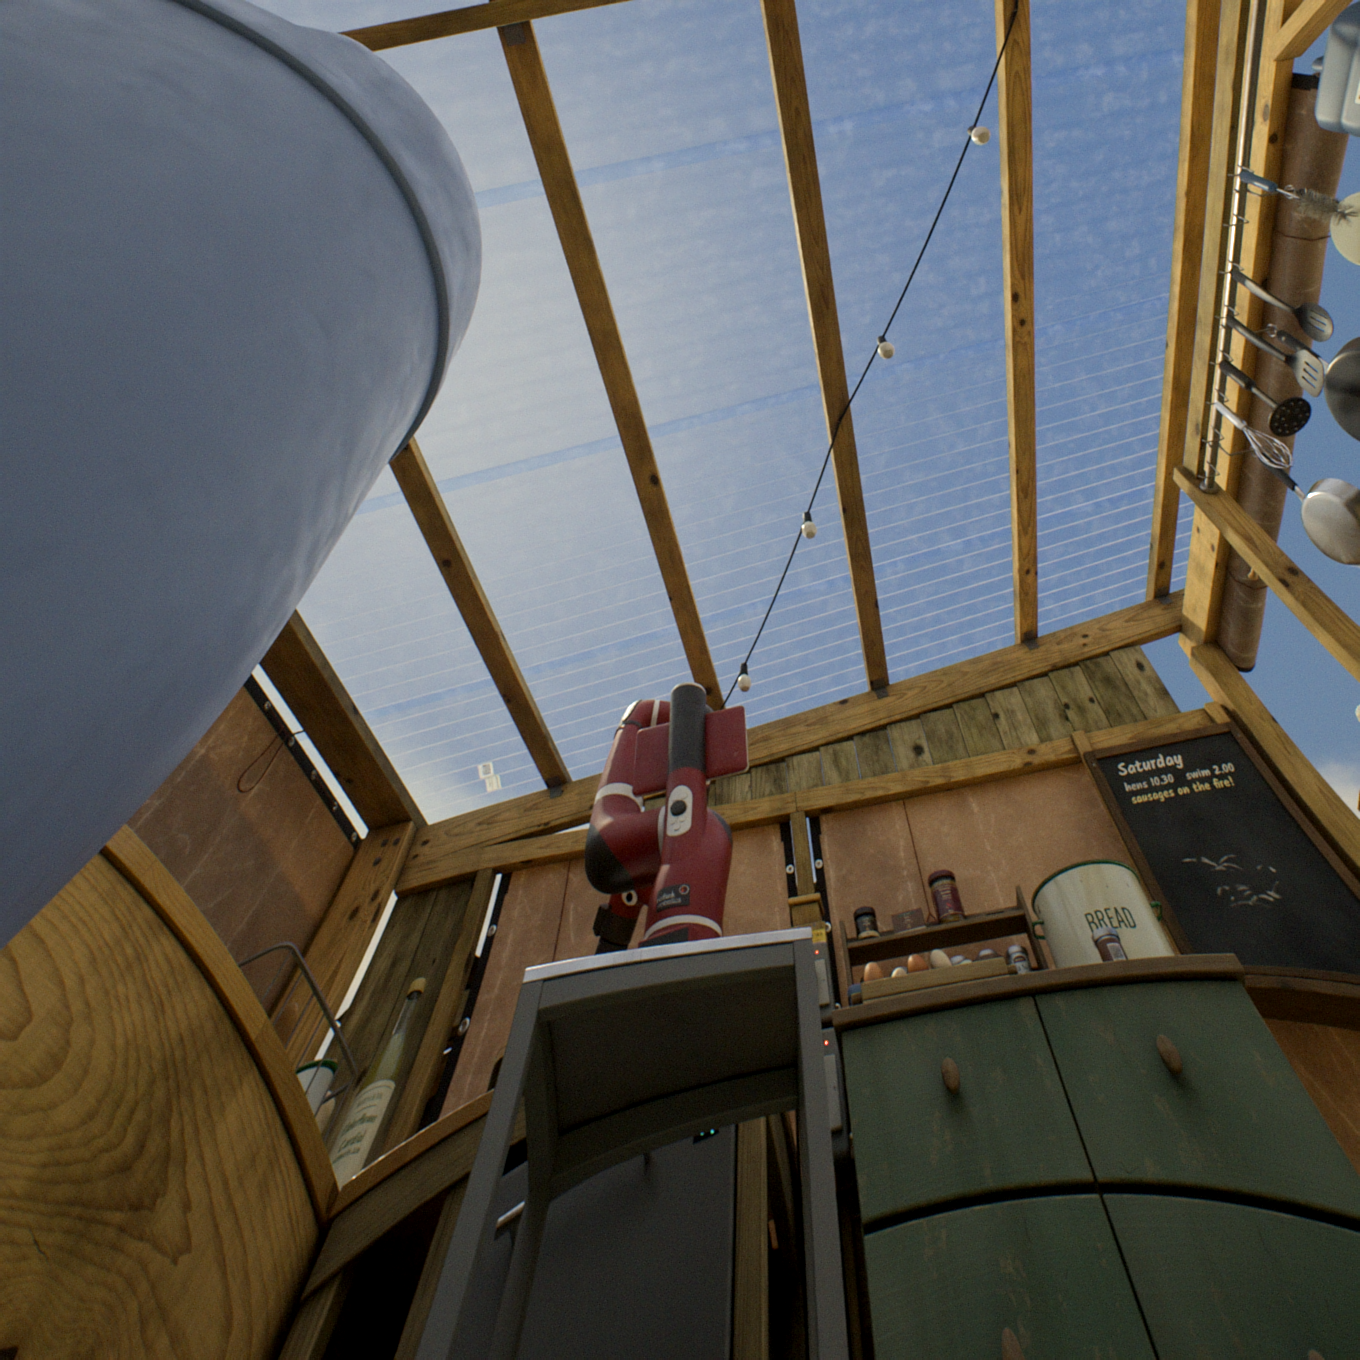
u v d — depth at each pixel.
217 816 2.064
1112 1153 1.422
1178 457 2.654
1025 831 2.298
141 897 1.137
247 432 0.374
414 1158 1.489
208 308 0.369
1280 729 2.351
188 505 0.332
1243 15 1.535
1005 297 2.264
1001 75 1.970
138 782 0.345
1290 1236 1.394
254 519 0.376
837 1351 0.922
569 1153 1.245
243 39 0.539
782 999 1.213
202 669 0.352
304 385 0.428
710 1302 1.313
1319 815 2.148
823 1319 0.930
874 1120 1.459
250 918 2.162
